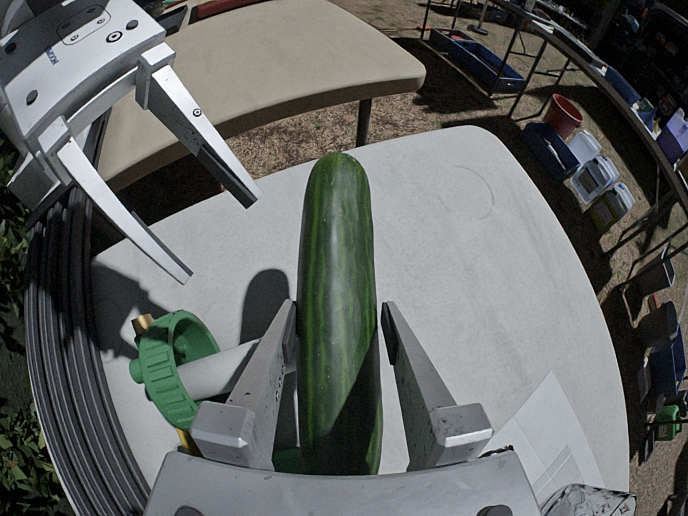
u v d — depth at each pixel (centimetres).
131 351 20.0
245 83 34.2
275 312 22.2
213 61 38.0
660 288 80.7
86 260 22.1
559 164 116.7
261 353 8.5
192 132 9.1
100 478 12.3
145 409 18.1
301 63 36.3
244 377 7.2
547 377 20.0
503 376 20.4
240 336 21.3
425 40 183.9
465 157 29.3
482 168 28.8
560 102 129.9
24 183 17.3
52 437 11.7
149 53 6.7
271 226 25.1
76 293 18.7
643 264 109.4
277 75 34.9
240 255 24.0
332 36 41.0
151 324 15.1
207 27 47.3
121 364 19.4
